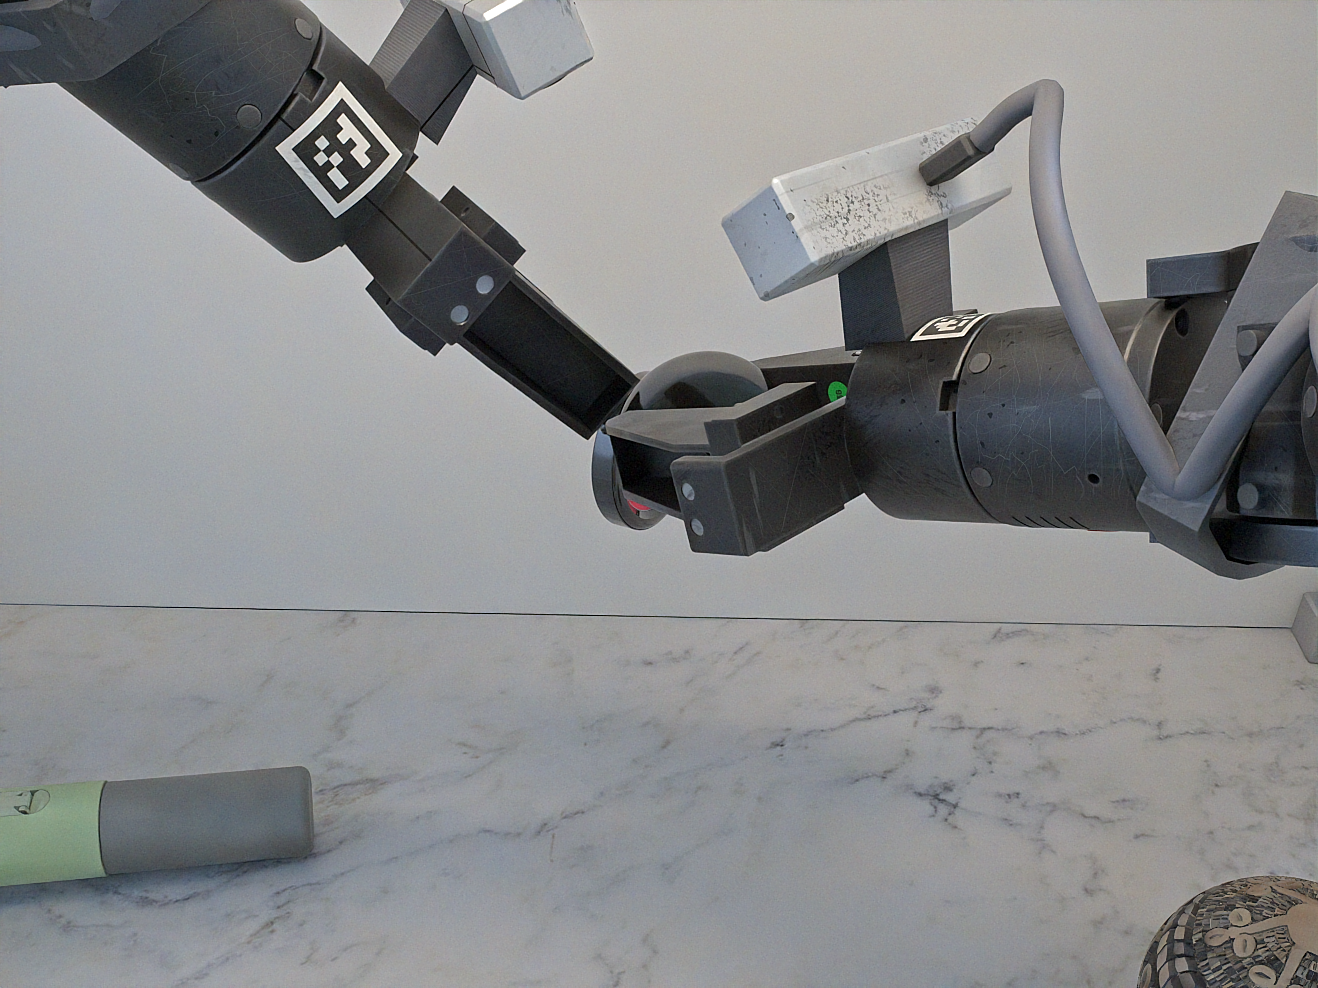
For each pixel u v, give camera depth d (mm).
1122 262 620
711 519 366
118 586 734
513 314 411
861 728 672
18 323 647
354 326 645
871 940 570
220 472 692
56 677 695
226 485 696
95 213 615
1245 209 605
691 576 723
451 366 656
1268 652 720
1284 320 274
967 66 572
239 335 648
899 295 377
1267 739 668
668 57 572
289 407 670
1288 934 459
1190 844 614
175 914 577
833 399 454
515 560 719
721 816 625
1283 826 623
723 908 583
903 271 377
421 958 561
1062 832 619
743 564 718
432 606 737
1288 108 579
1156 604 728
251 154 365
